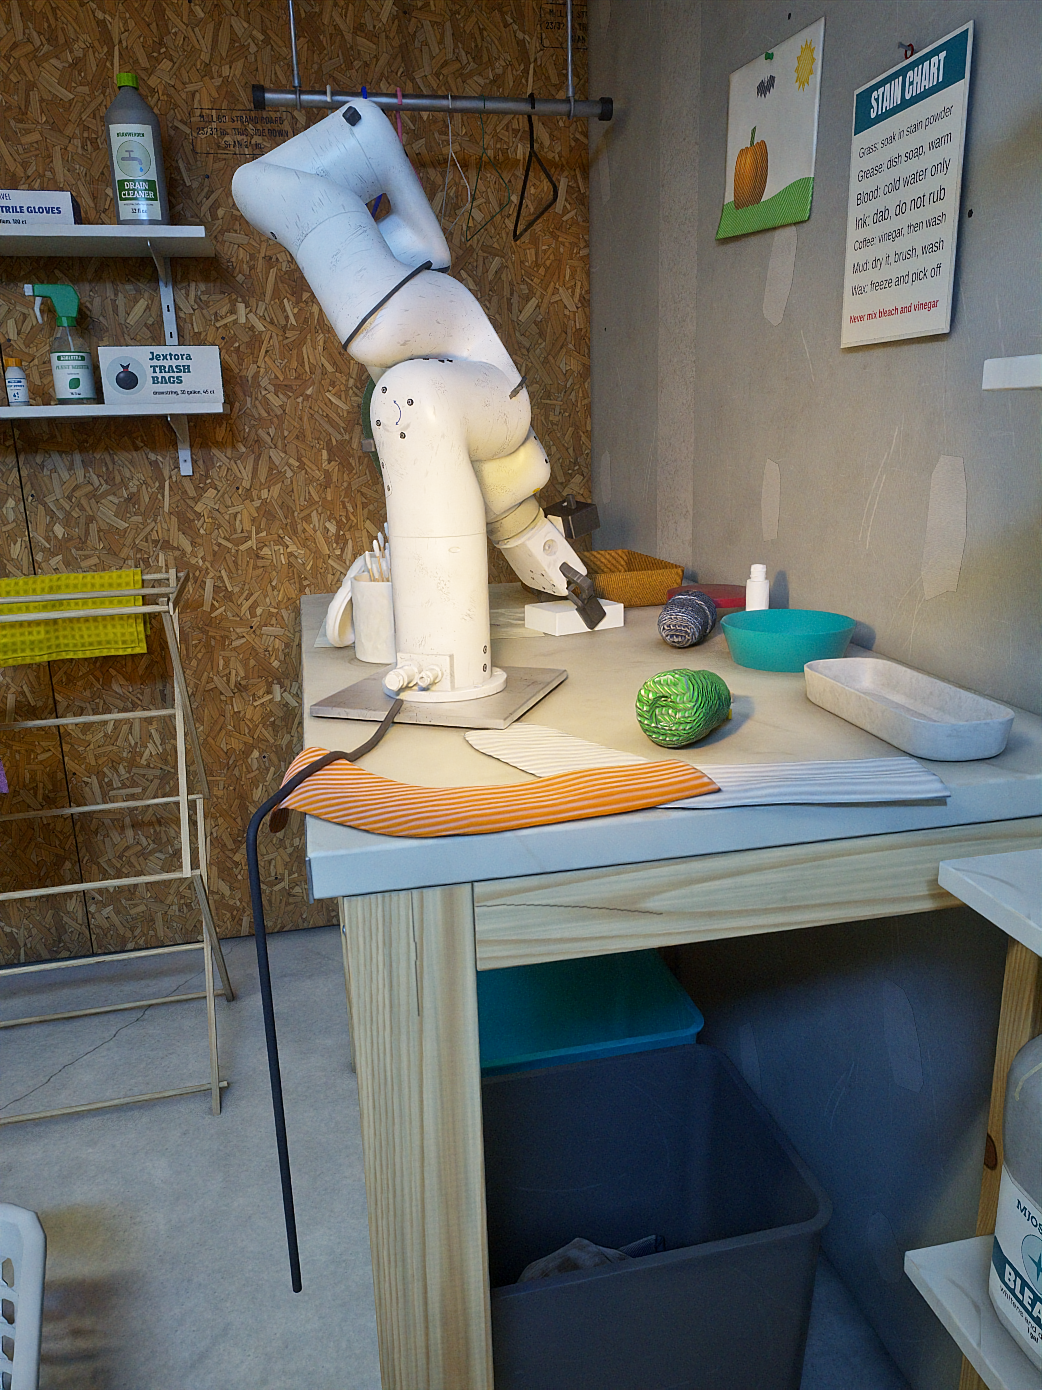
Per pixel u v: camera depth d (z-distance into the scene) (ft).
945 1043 3.687
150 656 7.257
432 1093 2.430
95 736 7.318
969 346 3.246
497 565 7.616
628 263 6.386
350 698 3.270
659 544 6.240
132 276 6.627
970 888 2.283
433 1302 2.586
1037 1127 2.252
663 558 6.186
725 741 2.882
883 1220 4.225
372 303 3.052
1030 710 3.104
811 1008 4.722
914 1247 4.007
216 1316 4.584
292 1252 2.719
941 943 3.661
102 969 7.575
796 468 4.442
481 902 2.329
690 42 5.177
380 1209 2.482
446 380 3.007
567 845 2.327
